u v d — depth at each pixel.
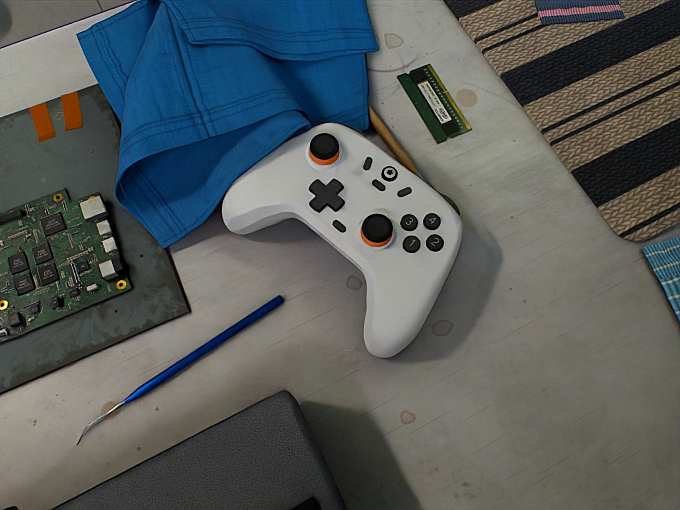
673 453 0.314
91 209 0.349
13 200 0.358
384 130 0.378
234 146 0.344
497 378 0.327
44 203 0.355
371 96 0.398
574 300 0.346
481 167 0.379
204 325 0.334
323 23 0.400
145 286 0.339
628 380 0.328
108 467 0.304
